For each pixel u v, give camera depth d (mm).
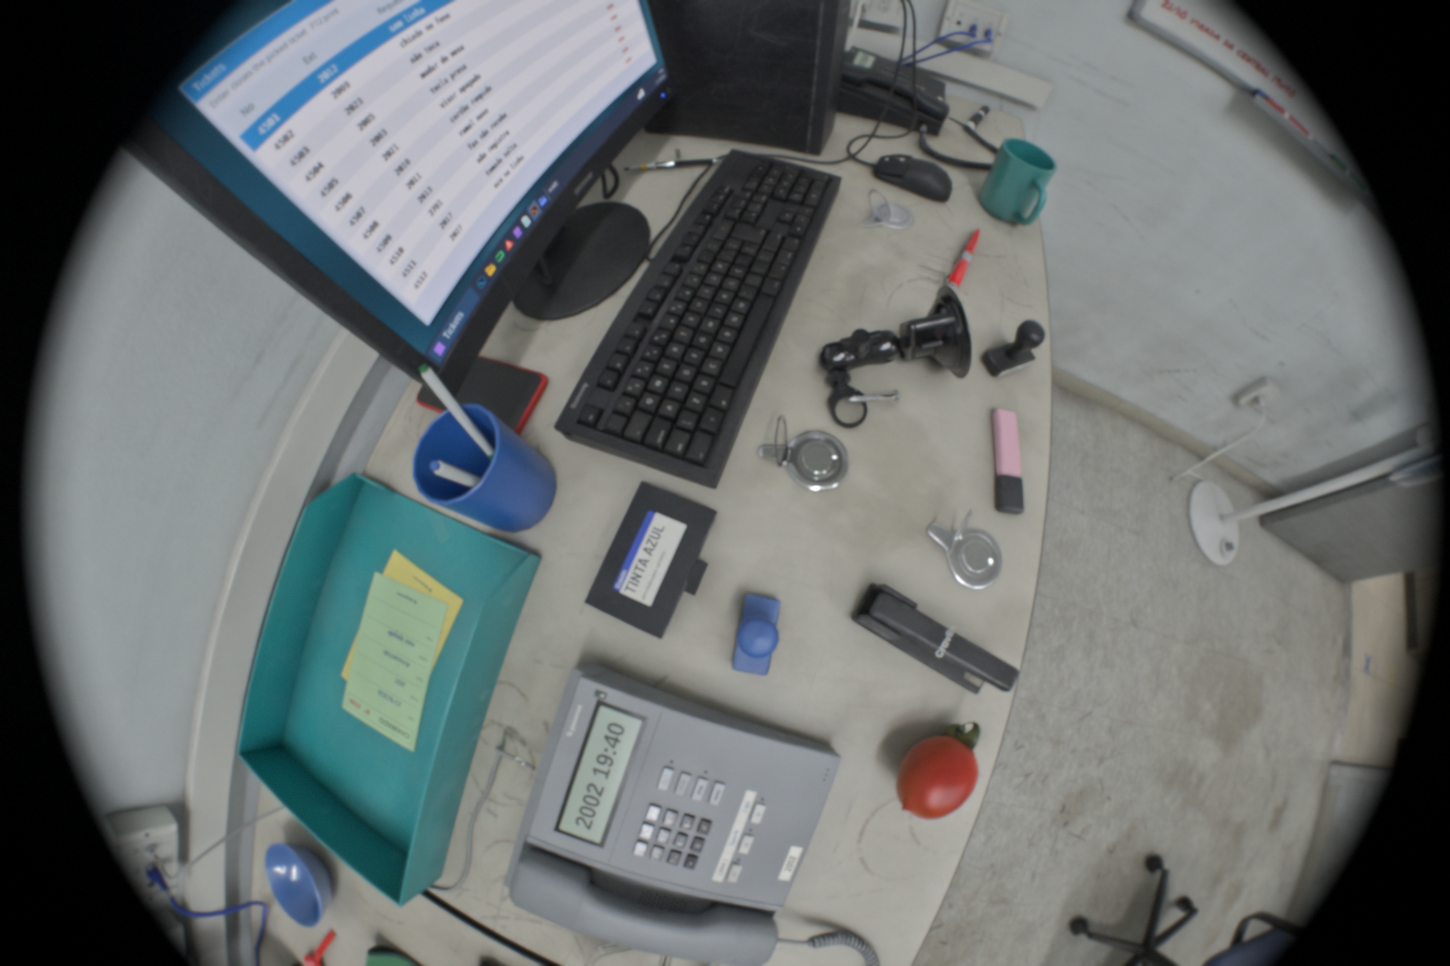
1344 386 523
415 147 181
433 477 284
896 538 339
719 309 374
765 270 389
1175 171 469
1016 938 741
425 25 140
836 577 333
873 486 352
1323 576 933
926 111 476
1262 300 551
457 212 232
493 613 290
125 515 159
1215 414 924
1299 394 655
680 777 253
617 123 343
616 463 366
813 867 269
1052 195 671
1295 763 744
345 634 325
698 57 383
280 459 294
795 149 483
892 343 343
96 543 134
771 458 358
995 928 760
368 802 279
